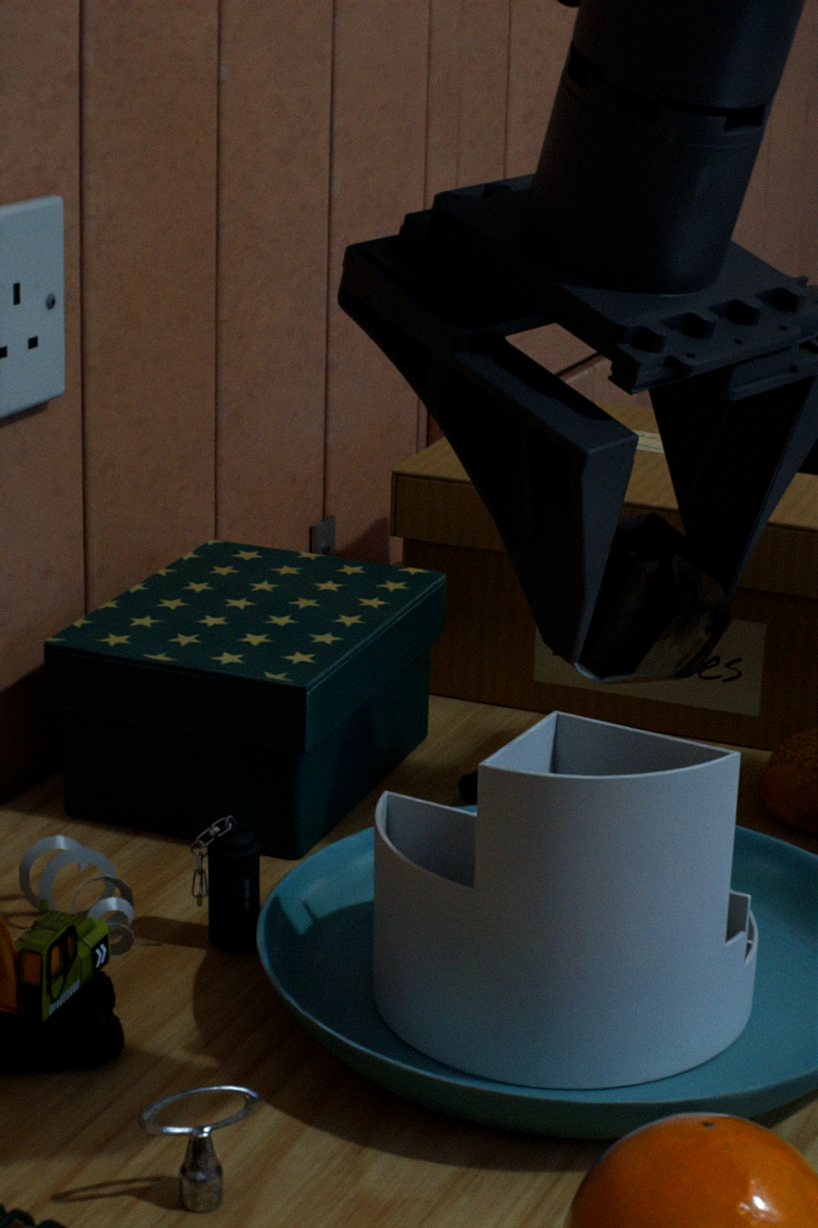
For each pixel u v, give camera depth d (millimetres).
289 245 1167
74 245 980
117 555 1059
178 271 1067
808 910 881
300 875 867
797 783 978
